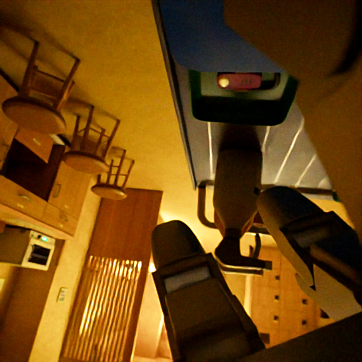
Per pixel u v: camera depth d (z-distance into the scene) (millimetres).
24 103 1399
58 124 1527
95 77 1736
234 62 234
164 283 121
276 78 382
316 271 108
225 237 544
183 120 507
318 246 108
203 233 5318
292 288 5249
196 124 528
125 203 3463
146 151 2552
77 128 2123
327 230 131
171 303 98
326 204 3117
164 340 6530
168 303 99
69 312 3020
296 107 446
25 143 2074
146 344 6254
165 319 100
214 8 194
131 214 3401
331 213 130
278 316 5104
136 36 1414
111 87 1802
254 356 62
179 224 142
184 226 140
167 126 2127
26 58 1668
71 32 1447
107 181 2708
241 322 86
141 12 1288
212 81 413
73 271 3020
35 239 2449
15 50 1620
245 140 554
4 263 2410
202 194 811
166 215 4496
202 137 566
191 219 4507
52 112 1452
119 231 3338
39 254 2499
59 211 2463
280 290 5259
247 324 88
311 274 112
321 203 3111
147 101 1882
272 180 706
